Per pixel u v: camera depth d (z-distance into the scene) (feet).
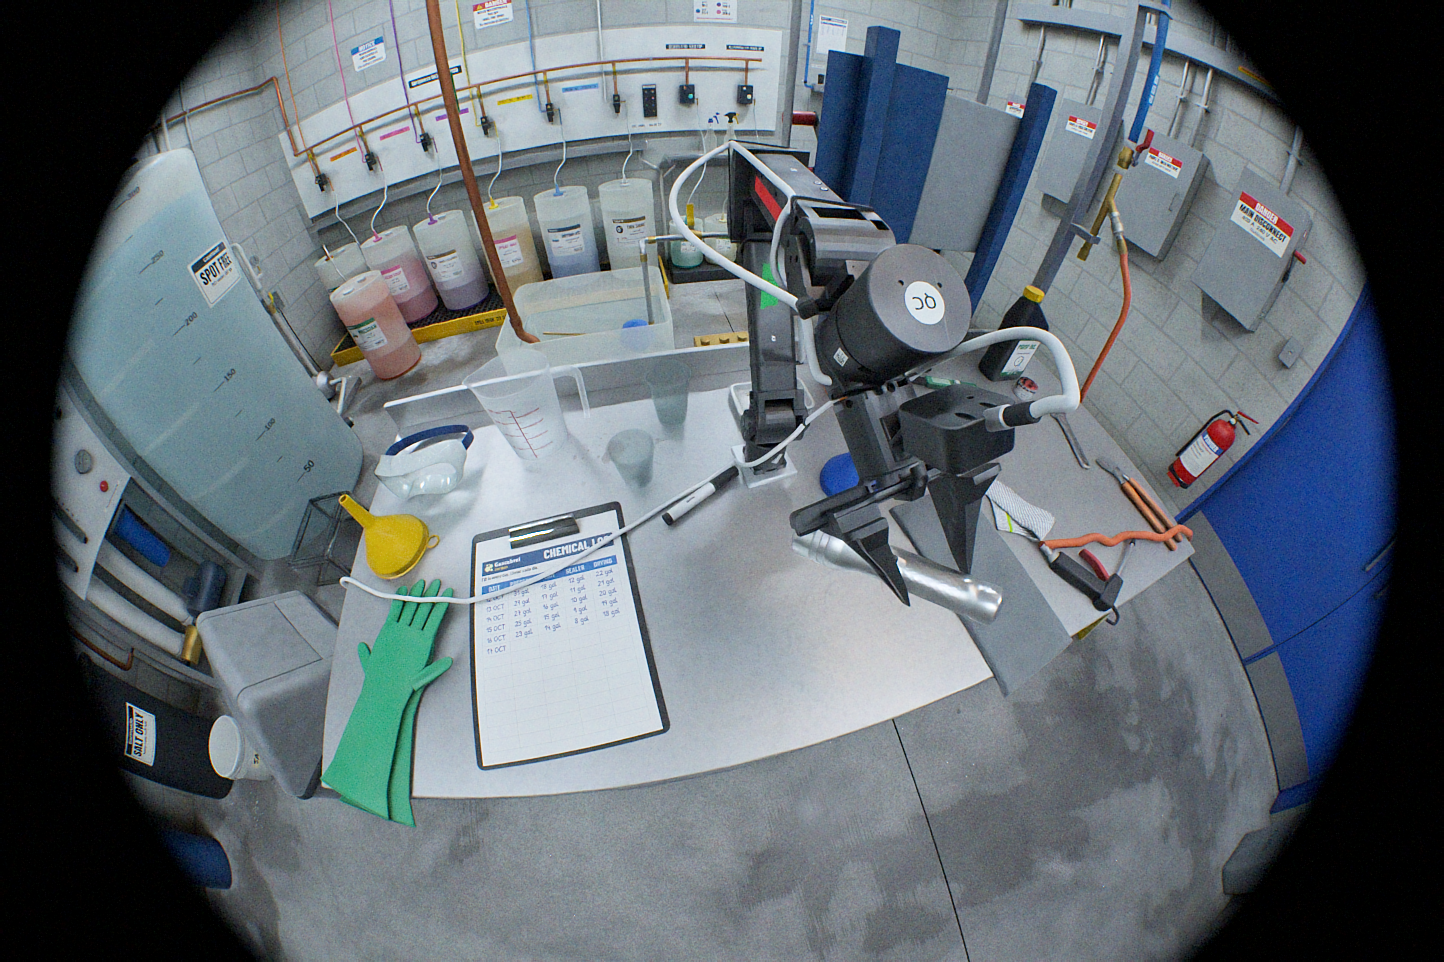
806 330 0.780
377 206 6.629
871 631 1.491
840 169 1.926
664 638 1.470
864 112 1.588
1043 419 2.323
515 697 1.285
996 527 1.791
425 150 5.903
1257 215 1.928
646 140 7.262
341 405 6.092
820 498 1.892
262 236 4.795
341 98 4.360
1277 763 1.939
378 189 6.343
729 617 1.529
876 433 0.790
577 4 4.710
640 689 1.335
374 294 5.939
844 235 0.761
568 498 1.866
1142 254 4.318
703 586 1.608
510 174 7.243
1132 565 1.626
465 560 1.637
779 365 1.550
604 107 6.585
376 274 6.187
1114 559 1.655
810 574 1.647
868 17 5.609
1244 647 3.346
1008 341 2.296
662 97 6.676
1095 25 2.665
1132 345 5.032
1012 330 0.584
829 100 1.602
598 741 1.214
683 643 1.460
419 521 1.697
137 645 1.573
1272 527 3.024
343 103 4.431
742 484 1.937
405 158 6.029
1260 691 2.820
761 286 0.790
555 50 5.344
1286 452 2.722
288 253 5.730
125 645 1.563
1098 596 1.481
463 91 5.410
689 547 1.719
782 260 1.443
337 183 5.720
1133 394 5.222
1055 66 4.095
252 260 3.983
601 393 2.347
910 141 1.814
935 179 2.020
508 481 1.922
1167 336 4.322
